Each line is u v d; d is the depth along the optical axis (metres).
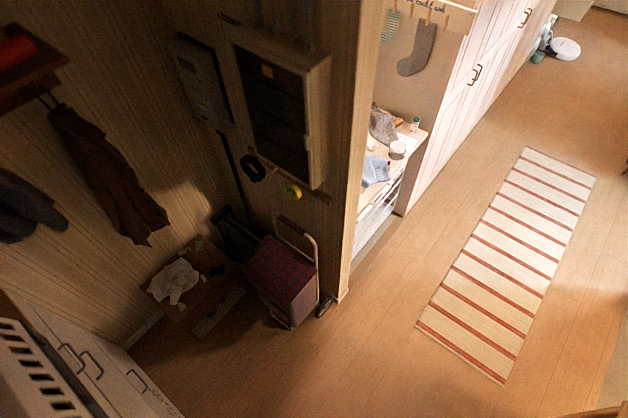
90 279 1.696
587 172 2.930
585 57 3.818
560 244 2.563
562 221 2.671
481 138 3.175
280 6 0.934
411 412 1.996
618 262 2.481
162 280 1.978
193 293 1.935
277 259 1.806
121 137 1.441
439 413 1.990
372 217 2.612
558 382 2.067
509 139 3.162
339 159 1.236
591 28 4.126
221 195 2.184
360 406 2.017
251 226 2.350
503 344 2.186
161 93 1.483
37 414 0.859
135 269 1.910
